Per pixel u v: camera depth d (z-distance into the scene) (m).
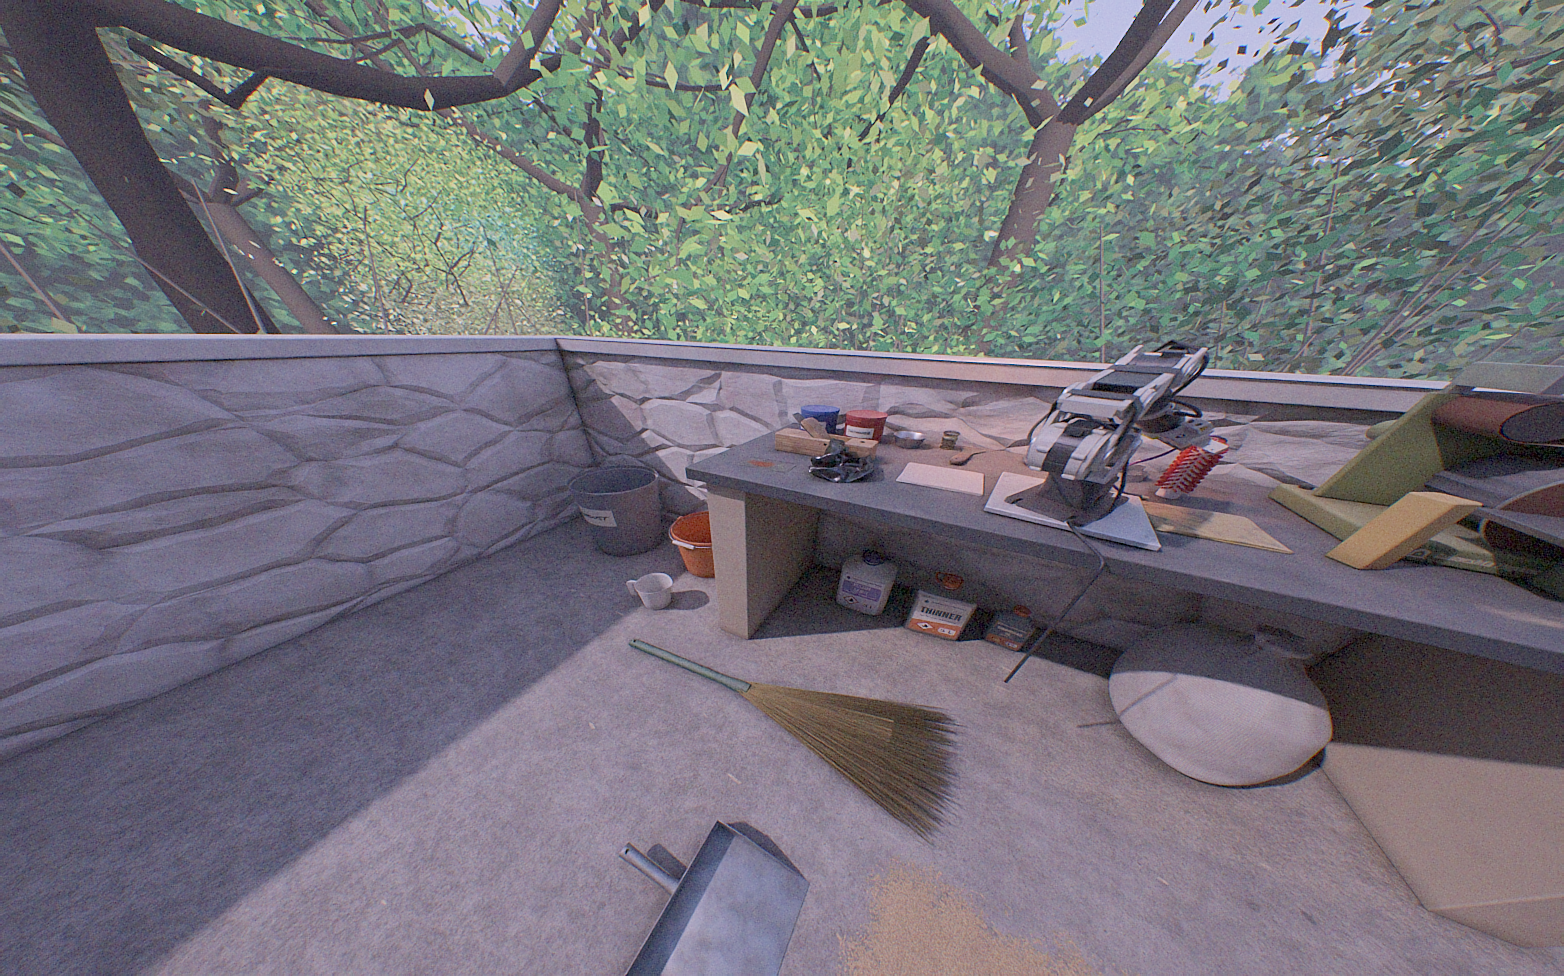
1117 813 0.797
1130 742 0.939
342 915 0.627
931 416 1.074
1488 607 0.462
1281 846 0.753
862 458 0.864
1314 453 0.779
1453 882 0.656
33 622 0.802
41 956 0.578
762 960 0.596
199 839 0.712
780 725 0.944
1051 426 0.470
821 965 0.593
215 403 0.904
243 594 1.044
